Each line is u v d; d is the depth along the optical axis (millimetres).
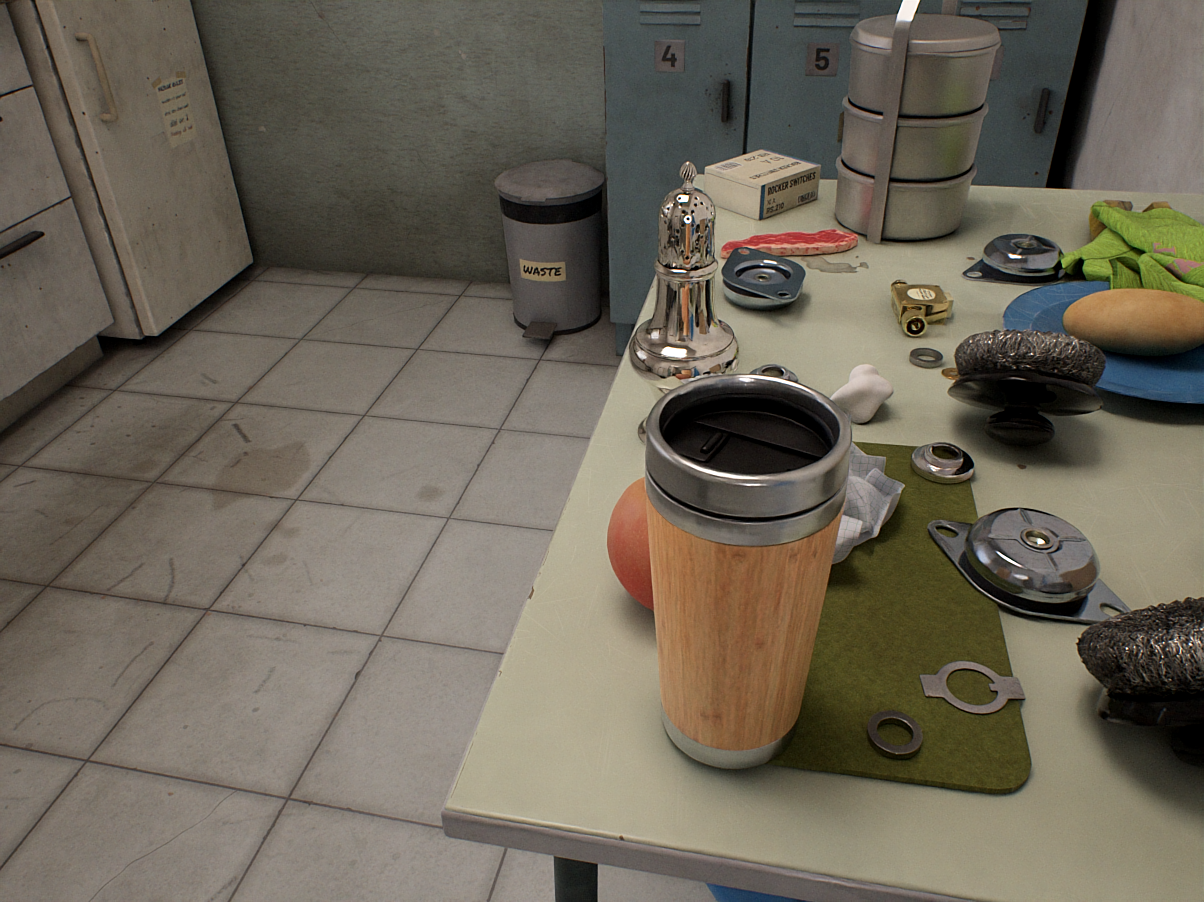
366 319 2586
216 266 2635
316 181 2709
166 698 1498
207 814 1323
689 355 637
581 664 522
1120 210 966
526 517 1852
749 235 1024
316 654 1567
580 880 526
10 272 2059
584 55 2360
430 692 1494
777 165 1088
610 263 2216
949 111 920
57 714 1477
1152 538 596
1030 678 506
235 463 2032
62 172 2171
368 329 2536
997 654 514
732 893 727
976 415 719
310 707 1475
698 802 449
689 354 638
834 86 1901
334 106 2575
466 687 1500
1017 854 423
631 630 543
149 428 2157
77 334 2265
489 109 2487
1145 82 1537
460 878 1234
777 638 405
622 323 2324
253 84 2591
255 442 2098
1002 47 1799
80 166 2199
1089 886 409
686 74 1950
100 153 2175
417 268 2792
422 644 1579
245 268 2896
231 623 1632
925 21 931
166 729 1447
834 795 450
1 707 1492
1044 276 902
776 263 899
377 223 2740
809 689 498
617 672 517
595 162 2502
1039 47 1786
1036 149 1884
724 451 403
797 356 801
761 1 1847
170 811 1328
